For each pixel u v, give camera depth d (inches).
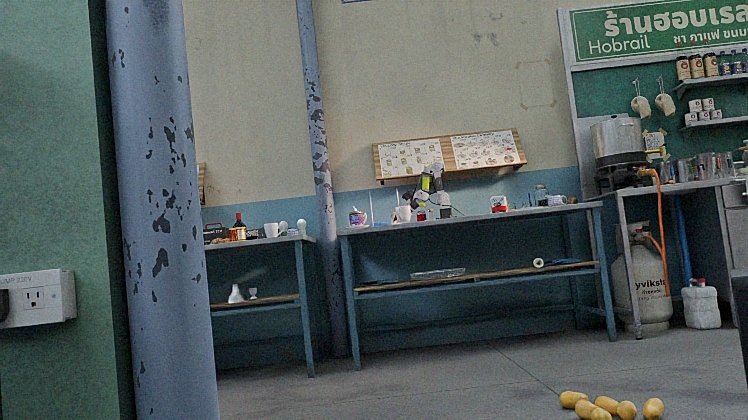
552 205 156.78
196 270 36.64
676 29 172.40
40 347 34.95
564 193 174.68
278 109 176.95
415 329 171.81
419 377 127.66
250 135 176.38
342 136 176.25
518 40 178.28
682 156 169.95
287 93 177.31
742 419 77.23
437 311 172.18
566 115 176.47
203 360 36.15
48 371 34.84
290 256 173.57
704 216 152.51
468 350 155.42
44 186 35.68
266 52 178.31
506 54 177.97
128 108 36.25
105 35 38.60
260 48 178.41
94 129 35.94
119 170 36.63
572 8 173.03
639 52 171.92
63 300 33.53
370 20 178.94
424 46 178.26
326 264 169.14
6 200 35.62
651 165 169.78
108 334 34.99
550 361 128.95
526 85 177.22
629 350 131.24
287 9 179.31
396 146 174.20
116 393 34.72
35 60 36.28
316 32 178.72
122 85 36.47
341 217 174.39
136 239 35.69
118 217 37.47
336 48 178.32
